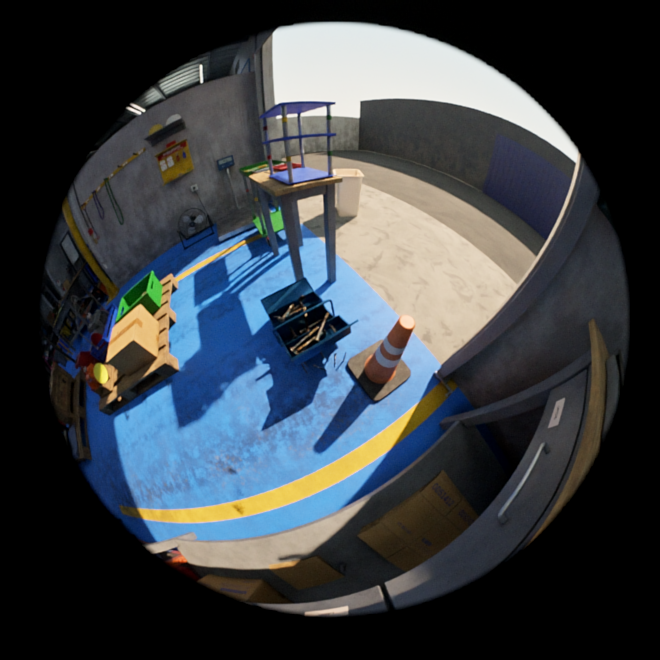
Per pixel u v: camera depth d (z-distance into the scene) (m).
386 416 0.807
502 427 0.586
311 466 0.675
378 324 1.103
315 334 0.890
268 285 1.300
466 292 1.259
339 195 1.668
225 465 0.634
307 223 1.818
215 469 0.610
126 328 0.644
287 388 0.894
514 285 1.348
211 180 1.591
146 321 0.785
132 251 1.391
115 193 0.656
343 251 1.508
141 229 1.325
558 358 0.283
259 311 1.169
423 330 1.074
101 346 0.676
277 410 0.828
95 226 0.628
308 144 6.456
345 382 0.913
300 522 0.491
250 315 1.152
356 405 0.845
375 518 0.394
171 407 0.768
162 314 0.997
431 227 1.842
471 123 2.461
